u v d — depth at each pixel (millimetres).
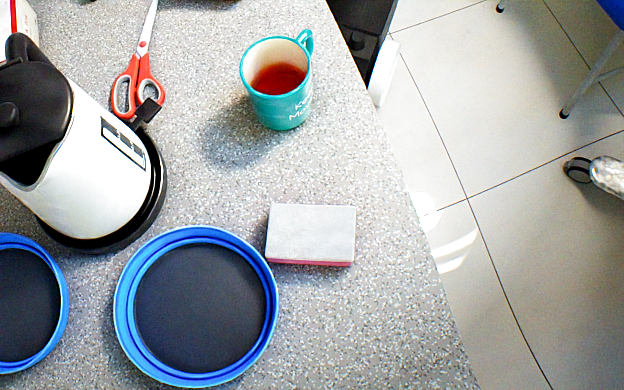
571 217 1063
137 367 485
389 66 1313
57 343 523
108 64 746
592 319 929
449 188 1239
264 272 504
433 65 1468
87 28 800
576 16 1375
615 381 869
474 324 1009
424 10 1589
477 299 1041
